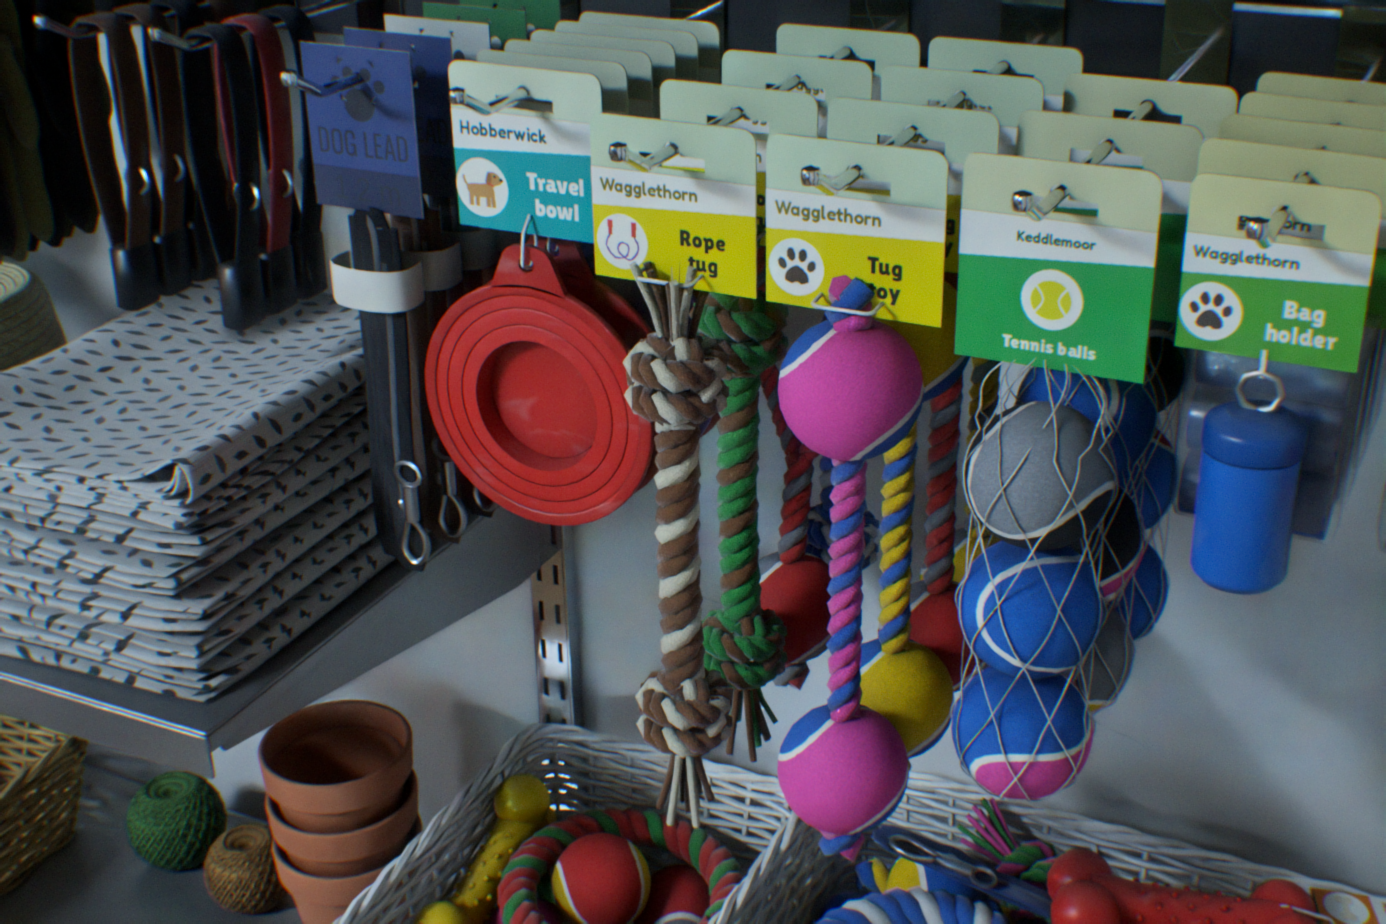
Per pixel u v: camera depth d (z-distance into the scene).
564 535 1.259
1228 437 0.717
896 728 0.906
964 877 1.028
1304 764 1.090
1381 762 1.067
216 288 1.192
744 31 1.026
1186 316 0.724
